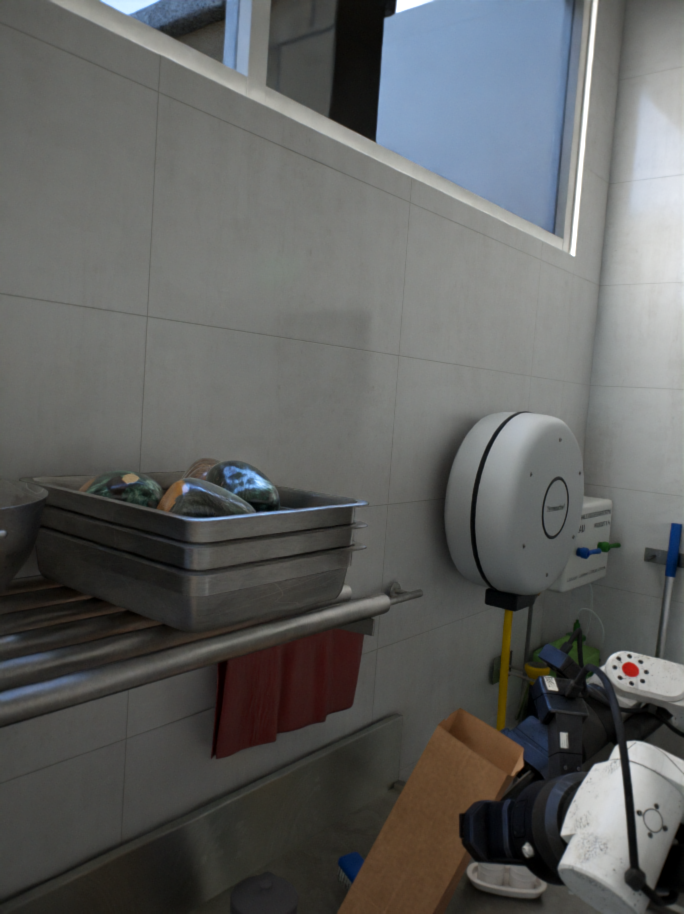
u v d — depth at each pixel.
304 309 1.278
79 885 1.004
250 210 1.162
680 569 2.131
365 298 1.403
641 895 0.546
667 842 0.573
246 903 1.106
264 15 1.172
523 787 0.980
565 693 0.729
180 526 0.690
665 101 2.142
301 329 1.277
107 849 1.072
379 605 0.888
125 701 1.071
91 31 0.932
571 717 0.714
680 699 1.028
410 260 1.502
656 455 2.169
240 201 1.145
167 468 1.088
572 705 0.722
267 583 0.753
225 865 1.216
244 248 1.160
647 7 2.170
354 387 1.403
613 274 2.241
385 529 1.526
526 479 1.546
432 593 1.692
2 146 0.862
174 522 0.695
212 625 0.711
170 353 1.072
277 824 1.306
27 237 0.895
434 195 1.544
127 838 1.098
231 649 0.706
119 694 1.062
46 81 0.895
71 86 0.919
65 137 0.920
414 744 1.696
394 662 1.600
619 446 2.235
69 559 0.814
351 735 1.478
